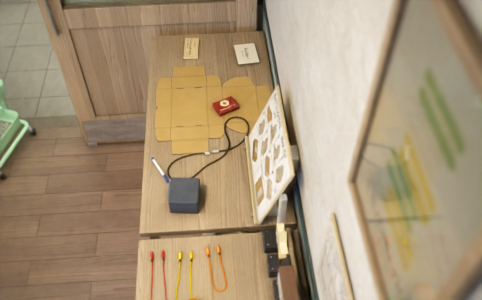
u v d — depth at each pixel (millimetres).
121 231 2994
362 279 1122
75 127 3528
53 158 3353
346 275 1229
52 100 3701
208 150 2213
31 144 3433
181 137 2259
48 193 3173
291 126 2028
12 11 4408
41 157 3359
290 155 1786
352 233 1185
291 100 1990
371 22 959
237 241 1925
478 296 615
